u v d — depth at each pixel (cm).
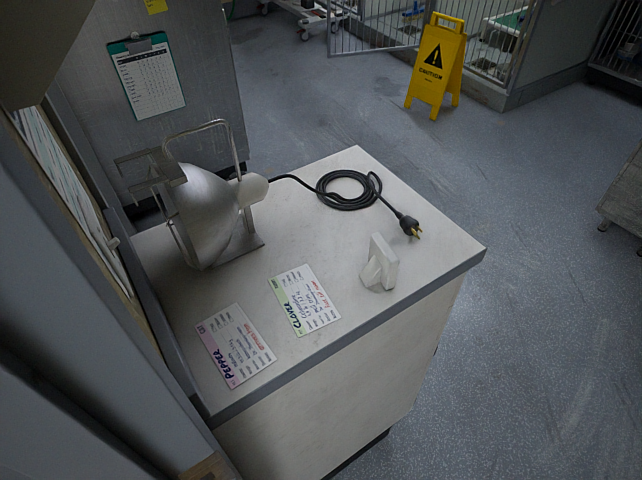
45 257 19.2
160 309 59.3
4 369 20.0
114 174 184.8
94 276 23.5
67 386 25.5
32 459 25.5
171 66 168.0
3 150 16.8
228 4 392.4
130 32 153.8
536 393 147.1
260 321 64.2
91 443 28.0
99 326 23.9
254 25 390.3
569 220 207.1
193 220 58.6
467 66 284.9
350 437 108.6
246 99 293.6
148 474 35.8
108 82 160.1
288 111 281.8
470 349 159.0
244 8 403.1
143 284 59.4
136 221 209.1
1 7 25.3
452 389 148.3
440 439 136.8
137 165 188.4
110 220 68.6
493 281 181.3
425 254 73.4
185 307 66.1
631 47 268.9
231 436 63.6
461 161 241.5
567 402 144.8
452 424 140.0
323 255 73.4
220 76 184.3
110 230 67.2
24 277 19.3
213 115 194.3
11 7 25.6
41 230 18.3
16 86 28.2
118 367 27.1
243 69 326.5
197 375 58.2
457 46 242.5
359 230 77.6
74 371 25.0
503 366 154.2
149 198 204.2
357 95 296.3
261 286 68.8
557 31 254.1
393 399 109.4
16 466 25.0
